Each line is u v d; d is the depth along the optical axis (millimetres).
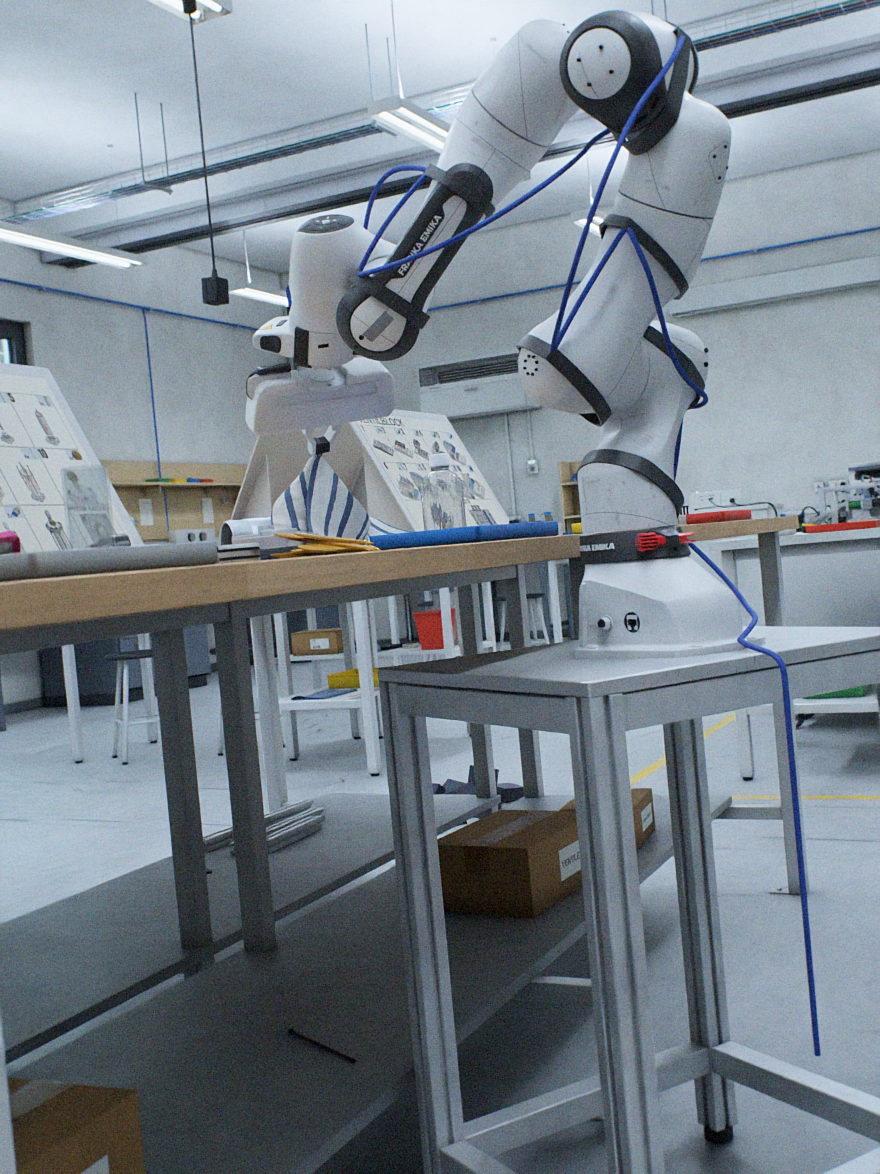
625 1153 1246
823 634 1499
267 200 8600
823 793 4009
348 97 7782
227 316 11517
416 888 1559
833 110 8876
